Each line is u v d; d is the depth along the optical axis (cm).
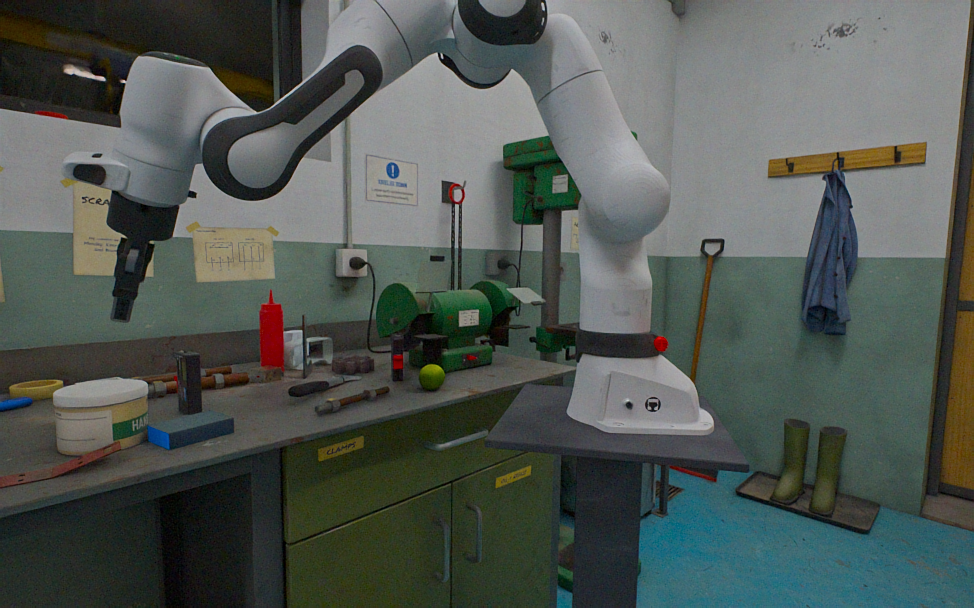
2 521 60.3
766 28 274.2
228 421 82.5
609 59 257.0
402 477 101.3
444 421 108.2
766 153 277.8
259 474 82.2
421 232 181.4
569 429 76.4
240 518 98.4
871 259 249.0
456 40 75.0
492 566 123.0
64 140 110.7
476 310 135.4
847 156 251.5
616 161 71.3
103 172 62.3
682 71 306.3
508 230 213.7
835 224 244.8
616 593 81.8
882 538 222.4
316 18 155.7
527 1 67.7
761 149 279.4
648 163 71.5
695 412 76.9
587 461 80.8
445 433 108.7
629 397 77.1
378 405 100.3
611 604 82.1
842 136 254.0
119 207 65.1
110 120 129.9
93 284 116.2
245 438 80.8
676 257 315.7
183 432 76.7
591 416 78.5
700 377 310.0
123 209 65.1
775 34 271.4
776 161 273.0
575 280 251.0
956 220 251.8
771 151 276.1
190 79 62.1
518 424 78.4
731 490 267.4
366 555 96.7
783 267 275.5
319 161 152.3
